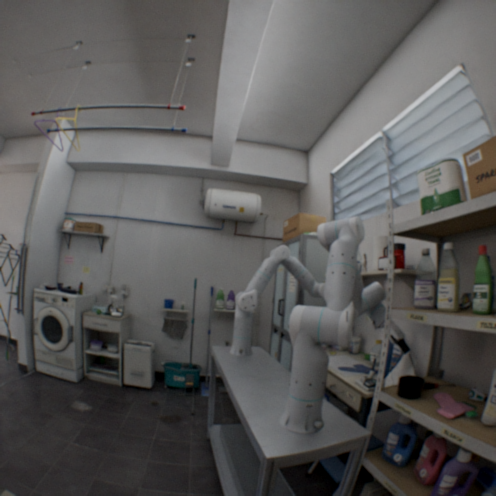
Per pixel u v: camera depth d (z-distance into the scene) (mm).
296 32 1353
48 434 1129
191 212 3126
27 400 1417
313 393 700
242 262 3158
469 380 728
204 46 1549
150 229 3019
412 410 668
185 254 3056
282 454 553
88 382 2220
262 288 1625
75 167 2810
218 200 2810
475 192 593
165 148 2855
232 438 1378
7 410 1131
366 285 1738
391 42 1221
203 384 2779
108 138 2750
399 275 1171
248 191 3277
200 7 1164
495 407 398
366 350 1607
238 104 1775
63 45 1260
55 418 1363
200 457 1395
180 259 3039
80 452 1095
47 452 940
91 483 849
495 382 435
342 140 2222
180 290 2996
